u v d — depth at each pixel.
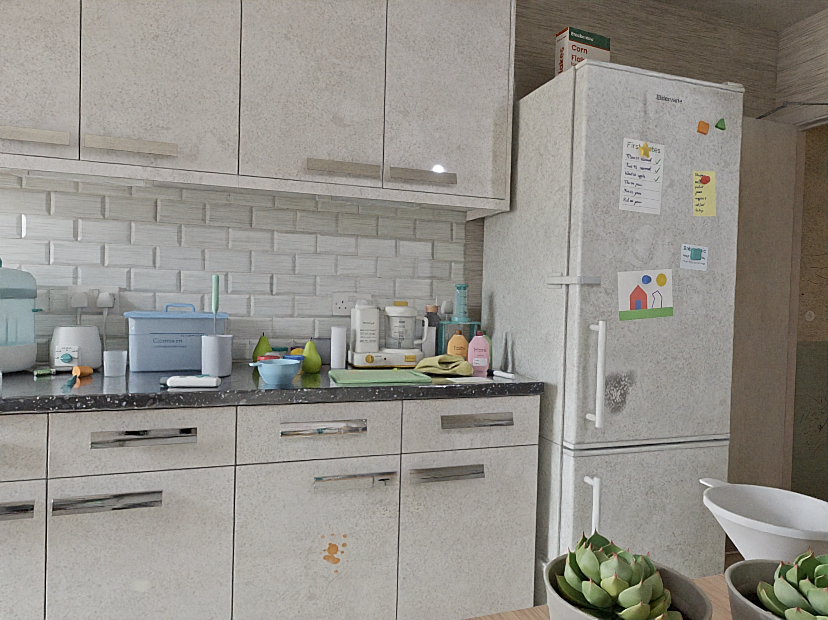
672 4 2.499
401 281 2.127
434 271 2.169
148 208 1.837
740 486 0.448
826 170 2.852
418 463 1.558
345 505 1.494
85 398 1.269
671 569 0.344
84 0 1.489
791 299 2.688
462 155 1.854
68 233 1.765
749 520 0.376
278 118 1.659
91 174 1.507
